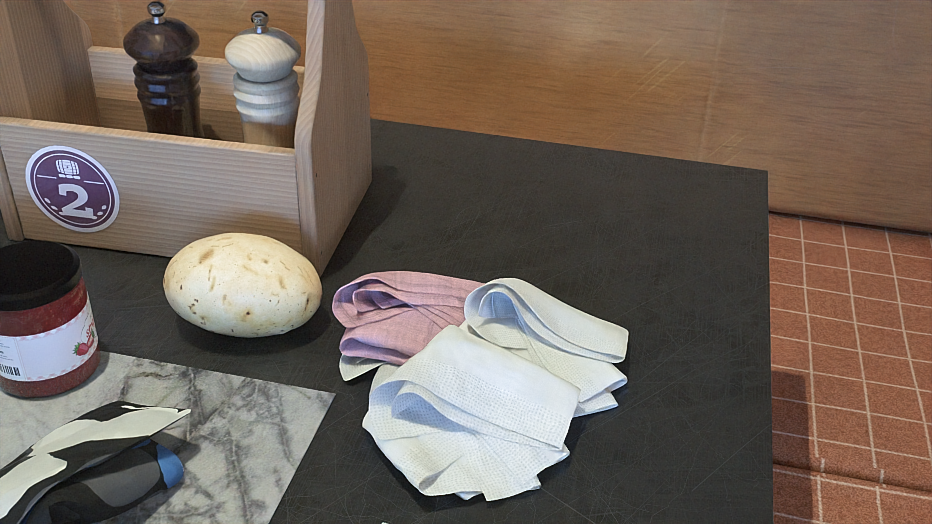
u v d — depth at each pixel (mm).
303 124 688
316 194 717
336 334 700
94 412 599
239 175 716
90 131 720
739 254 796
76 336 628
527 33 1348
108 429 566
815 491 1003
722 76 1318
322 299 733
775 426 1075
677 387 663
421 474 566
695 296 748
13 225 775
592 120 1398
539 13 1328
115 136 717
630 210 848
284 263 670
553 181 885
